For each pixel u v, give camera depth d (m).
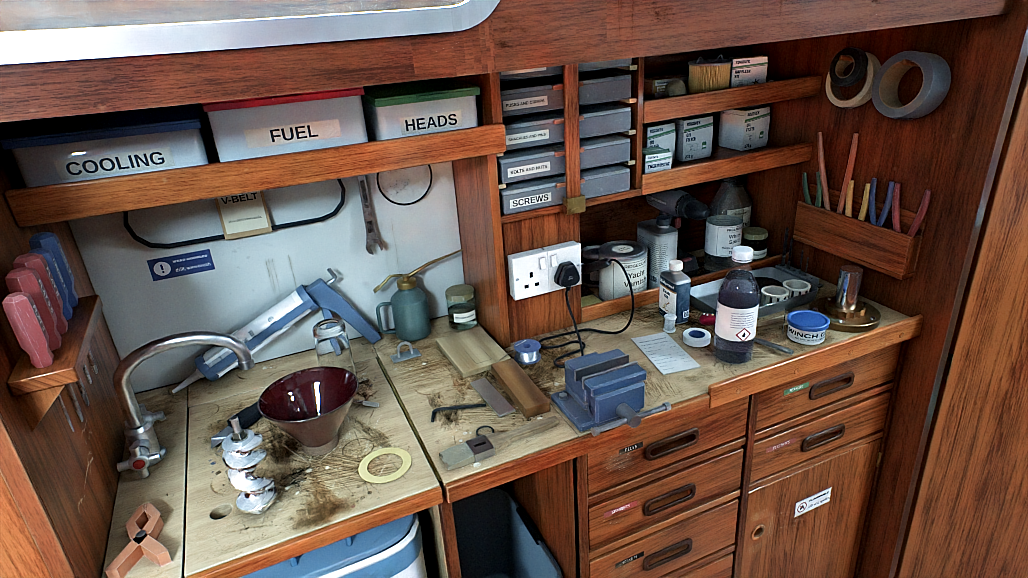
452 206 1.352
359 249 1.302
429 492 0.935
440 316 1.436
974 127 1.129
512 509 1.439
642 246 1.437
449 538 1.005
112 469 0.989
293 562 0.956
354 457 1.016
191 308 1.209
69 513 0.783
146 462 0.982
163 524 0.911
